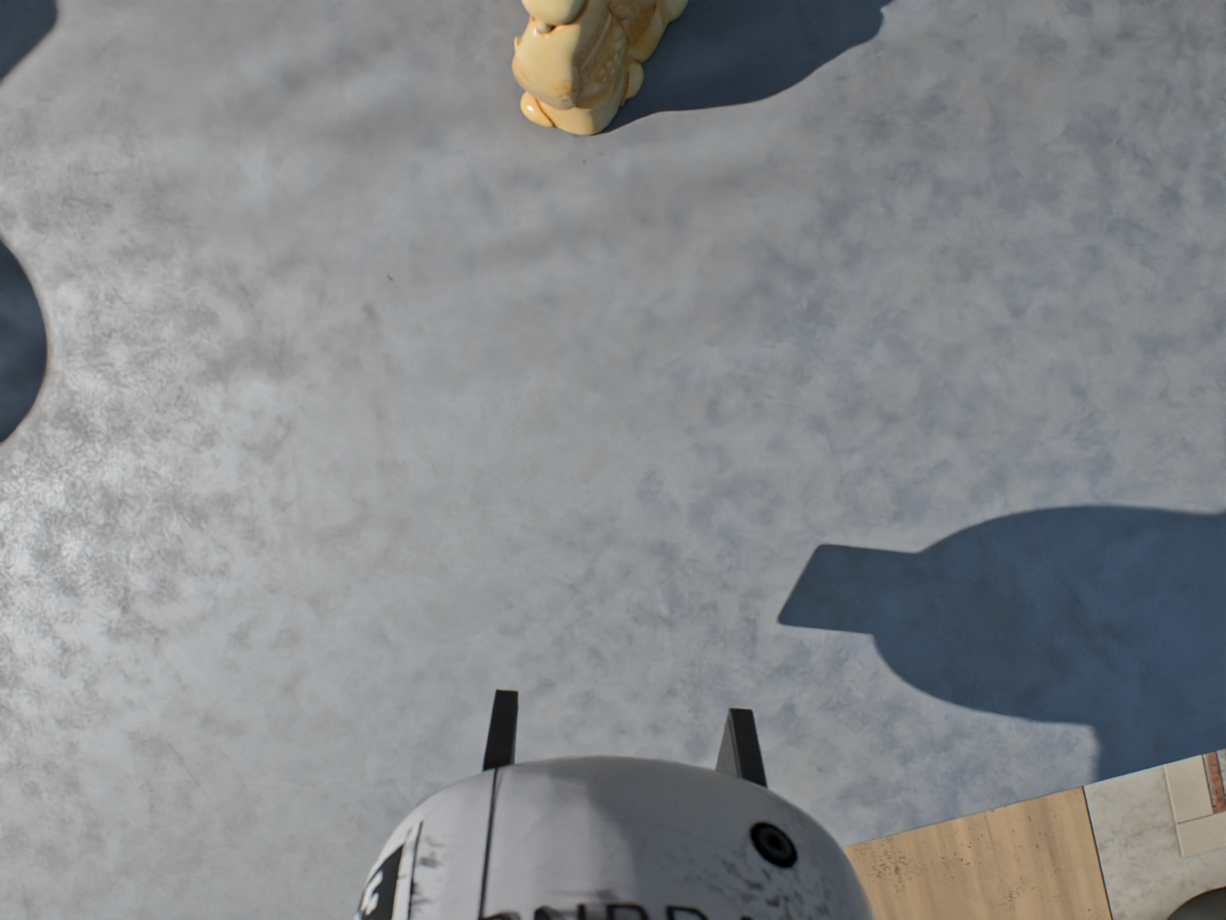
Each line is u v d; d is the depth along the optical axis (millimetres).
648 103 193
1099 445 200
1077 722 210
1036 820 413
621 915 100
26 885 225
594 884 103
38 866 224
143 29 194
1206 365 197
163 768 219
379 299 201
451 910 104
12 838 223
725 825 114
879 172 193
